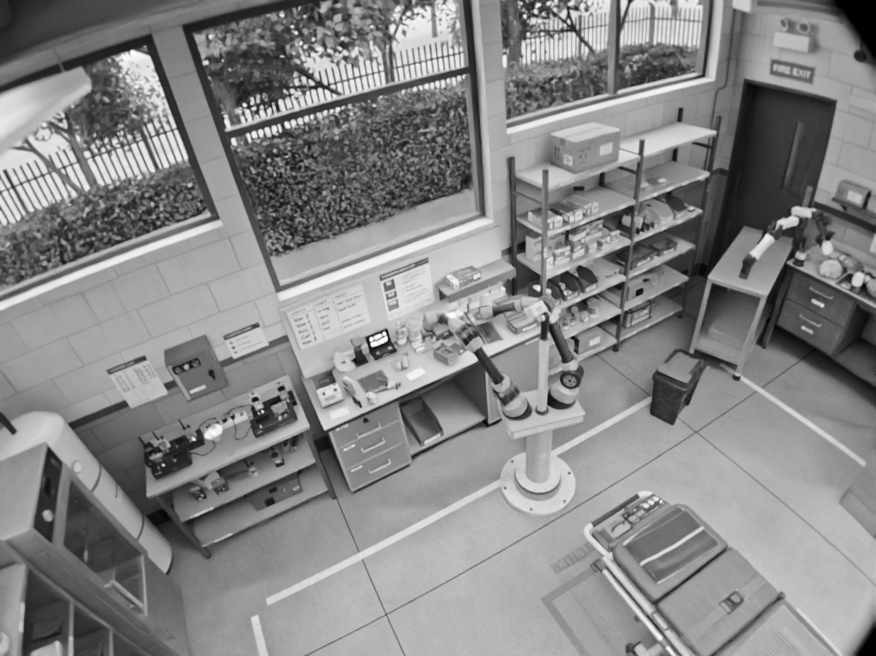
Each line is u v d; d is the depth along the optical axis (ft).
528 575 9.750
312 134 22.340
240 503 11.714
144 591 8.376
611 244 12.183
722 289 16.024
